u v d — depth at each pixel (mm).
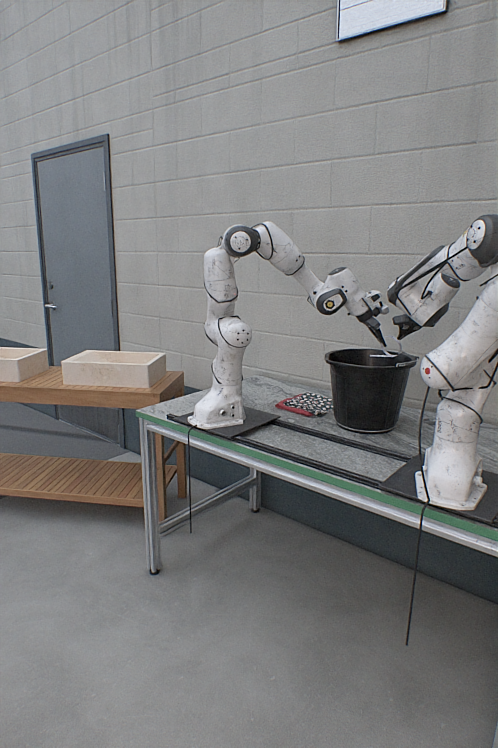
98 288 3491
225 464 2964
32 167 3759
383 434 1787
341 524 2484
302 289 2379
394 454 1568
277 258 1694
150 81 2786
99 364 2433
